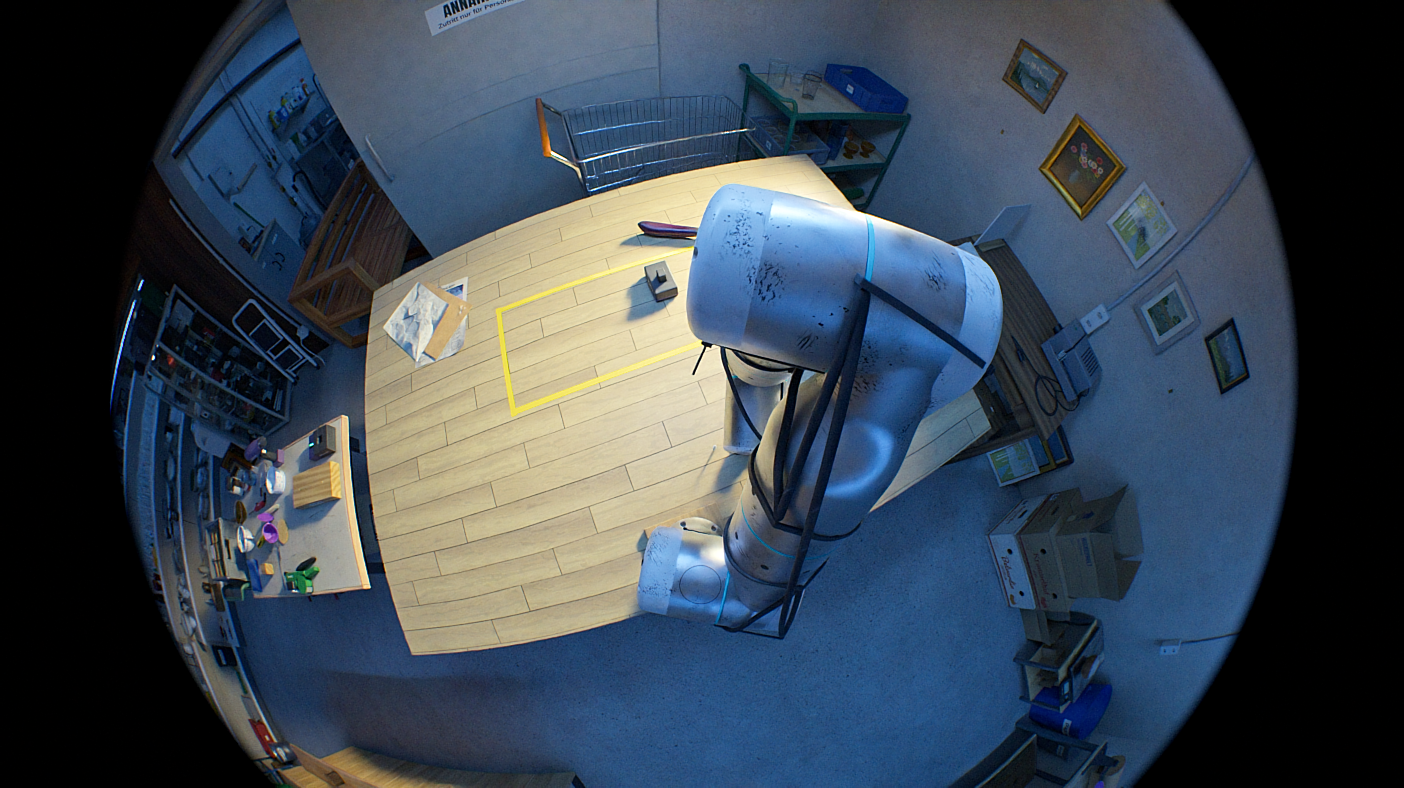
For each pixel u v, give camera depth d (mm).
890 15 1190
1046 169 929
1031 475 1413
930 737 1044
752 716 1182
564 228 1134
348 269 1223
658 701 1204
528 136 1403
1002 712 1028
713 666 1290
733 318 183
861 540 1532
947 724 1067
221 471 1166
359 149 924
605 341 977
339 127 2096
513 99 1184
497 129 1285
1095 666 632
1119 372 875
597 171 1784
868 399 196
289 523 652
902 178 1838
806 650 1324
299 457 757
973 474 1660
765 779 1010
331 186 2343
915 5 1009
